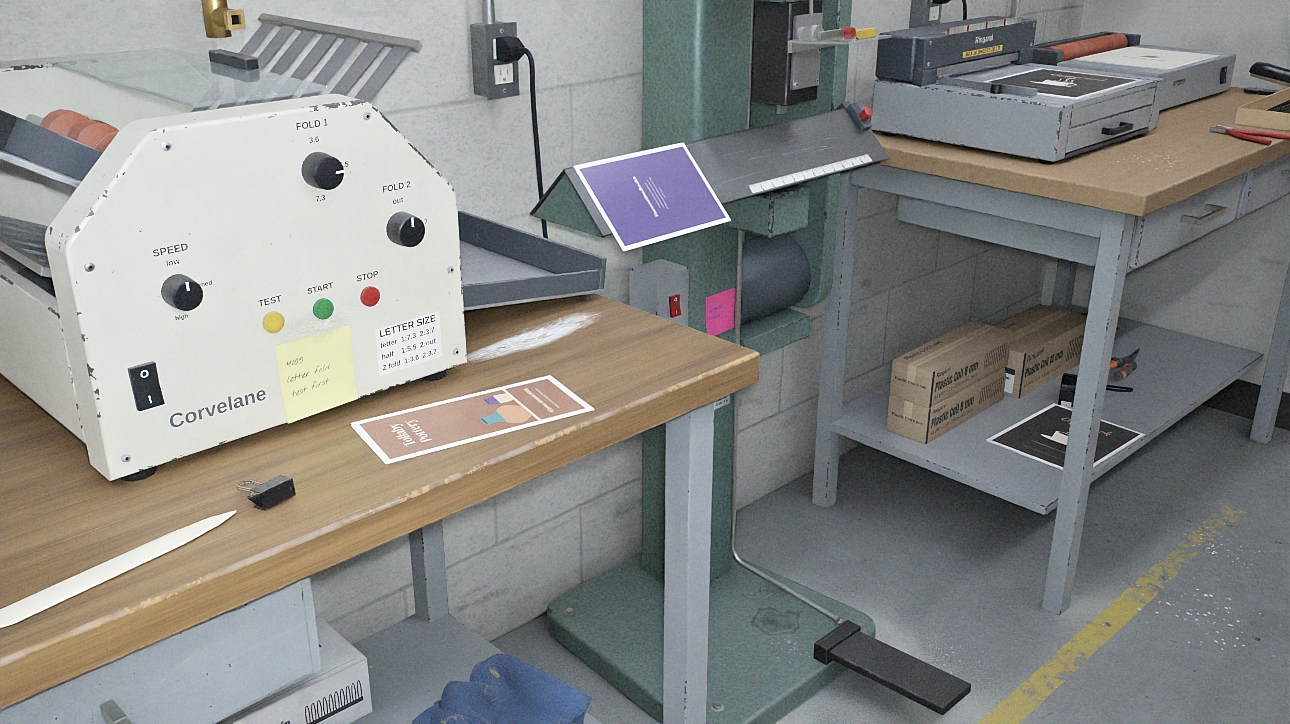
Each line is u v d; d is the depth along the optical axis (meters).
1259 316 3.044
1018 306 3.384
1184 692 2.090
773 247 2.234
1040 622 2.280
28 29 1.373
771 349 2.238
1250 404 3.118
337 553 0.960
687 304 2.042
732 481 2.237
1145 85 2.273
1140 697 2.076
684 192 1.680
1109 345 2.095
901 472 2.844
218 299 1.013
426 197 1.135
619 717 2.019
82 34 1.415
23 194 1.255
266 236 1.028
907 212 2.378
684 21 1.876
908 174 2.287
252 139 0.994
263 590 0.919
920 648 2.201
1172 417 2.627
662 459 2.213
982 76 2.355
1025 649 2.201
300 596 0.995
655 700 1.994
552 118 1.963
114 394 0.972
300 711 1.611
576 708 1.651
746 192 1.752
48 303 0.996
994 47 2.393
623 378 1.226
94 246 0.927
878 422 2.597
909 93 2.271
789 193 1.898
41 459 1.055
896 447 2.485
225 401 1.044
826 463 2.636
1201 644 2.219
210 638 0.944
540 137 1.956
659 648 2.116
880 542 2.547
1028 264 3.354
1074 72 2.385
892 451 2.490
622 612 2.218
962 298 3.136
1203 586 2.398
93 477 1.024
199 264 0.992
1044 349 2.738
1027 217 2.130
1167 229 2.134
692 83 1.901
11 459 1.055
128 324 0.963
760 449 2.665
